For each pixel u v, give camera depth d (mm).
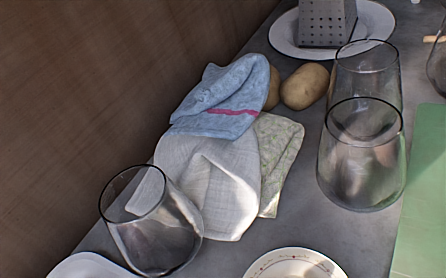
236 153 370
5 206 336
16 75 322
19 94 328
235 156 364
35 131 349
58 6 344
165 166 428
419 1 612
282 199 376
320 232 338
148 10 450
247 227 354
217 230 365
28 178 352
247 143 386
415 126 390
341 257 315
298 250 316
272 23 644
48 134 362
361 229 329
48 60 347
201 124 434
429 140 371
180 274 342
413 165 353
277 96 471
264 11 737
